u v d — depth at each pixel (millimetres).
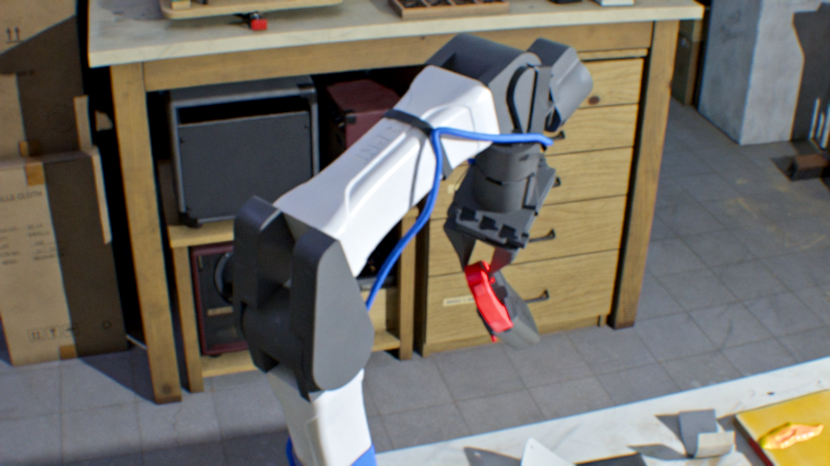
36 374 2645
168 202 2521
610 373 2691
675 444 1215
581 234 2666
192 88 2286
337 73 3462
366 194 717
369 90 2457
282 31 2126
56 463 2348
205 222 2389
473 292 970
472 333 2729
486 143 791
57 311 2625
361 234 722
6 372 2647
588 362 2734
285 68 2210
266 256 722
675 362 2731
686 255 3225
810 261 3197
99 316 2671
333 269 685
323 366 716
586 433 1235
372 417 2532
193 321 2490
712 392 1302
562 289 2741
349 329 723
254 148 2340
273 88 2286
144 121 2168
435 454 1203
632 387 2638
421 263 2638
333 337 712
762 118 3921
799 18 3732
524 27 2320
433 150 757
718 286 3065
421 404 2579
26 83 2349
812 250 3259
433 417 2535
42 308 2607
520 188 894
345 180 724
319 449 796
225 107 3036
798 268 3159
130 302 2956
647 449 1208
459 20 2212
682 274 3125
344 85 2484
